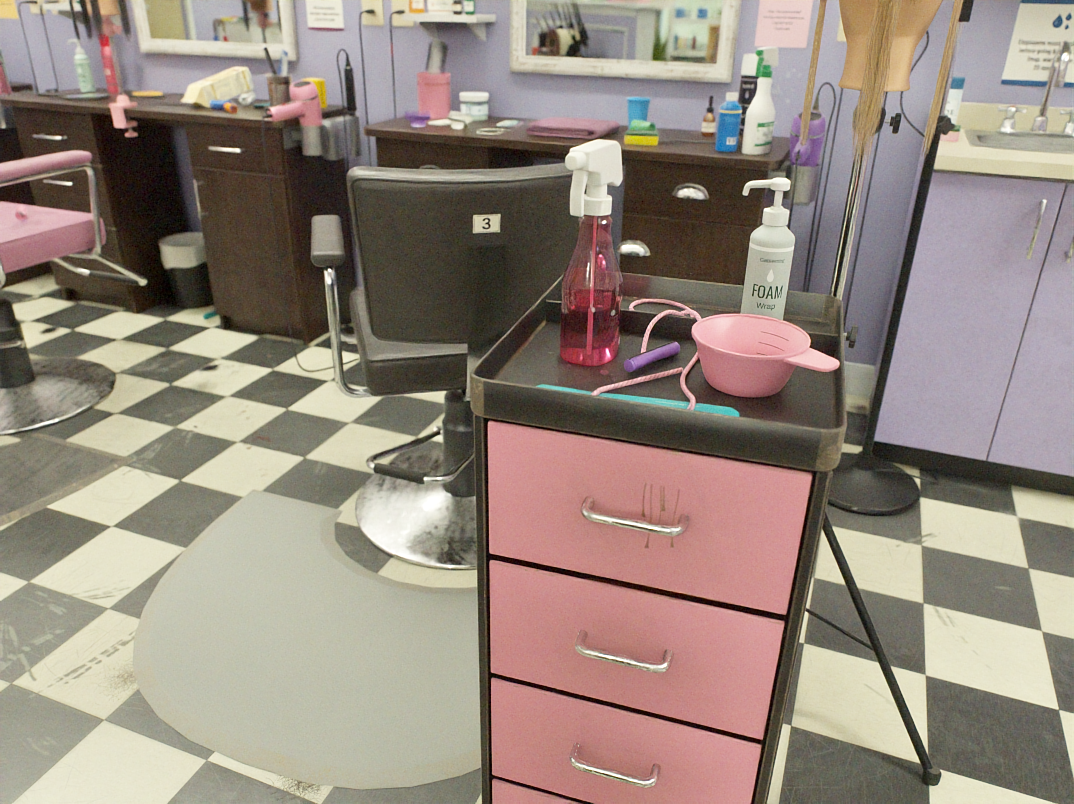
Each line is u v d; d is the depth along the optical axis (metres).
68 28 3.440
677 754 1.001
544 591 0.958
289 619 1.773
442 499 2.125
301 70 3.122
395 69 2.982
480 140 2.501
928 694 1.625
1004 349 2.128
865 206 2.499
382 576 1.921
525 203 1.536
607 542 0.902
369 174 1.481
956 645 1.749
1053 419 2.153
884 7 1.067
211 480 2.285
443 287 1.604
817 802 1.404
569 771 1.070
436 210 1.508
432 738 1.498
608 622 0.948
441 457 2.364
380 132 2.613
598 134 2.469
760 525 0.836
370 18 2.934
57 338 3.176
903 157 2.498
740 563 0.862
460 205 1.508
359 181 1.479
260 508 2.147
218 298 3.193
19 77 3.644
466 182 1.488
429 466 2.310
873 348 2.760
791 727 1.547
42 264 3.837
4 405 2.593
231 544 2.007
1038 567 1.992
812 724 1.554
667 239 2.449
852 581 1.462
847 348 2.791
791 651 0.886
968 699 1.615
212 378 2.875
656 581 0.904
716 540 0.859
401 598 1.839
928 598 1.884
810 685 1.641
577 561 0.925
